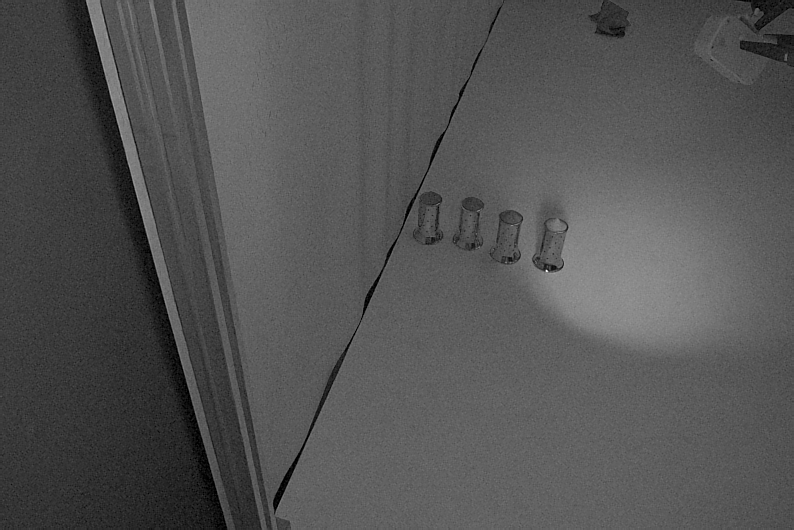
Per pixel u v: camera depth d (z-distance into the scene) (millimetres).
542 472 871
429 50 1147
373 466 871
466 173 1336
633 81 1626
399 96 1012
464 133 1440
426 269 1137
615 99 1561
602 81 1621
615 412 940
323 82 700
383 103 929
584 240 1201
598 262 1160
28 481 613
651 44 1775
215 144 507
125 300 743
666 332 1049
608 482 863
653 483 863
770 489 859
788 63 1080
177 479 952
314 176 730
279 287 693
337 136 776
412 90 1101
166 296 489
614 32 1790
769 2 1228
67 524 687
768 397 964
